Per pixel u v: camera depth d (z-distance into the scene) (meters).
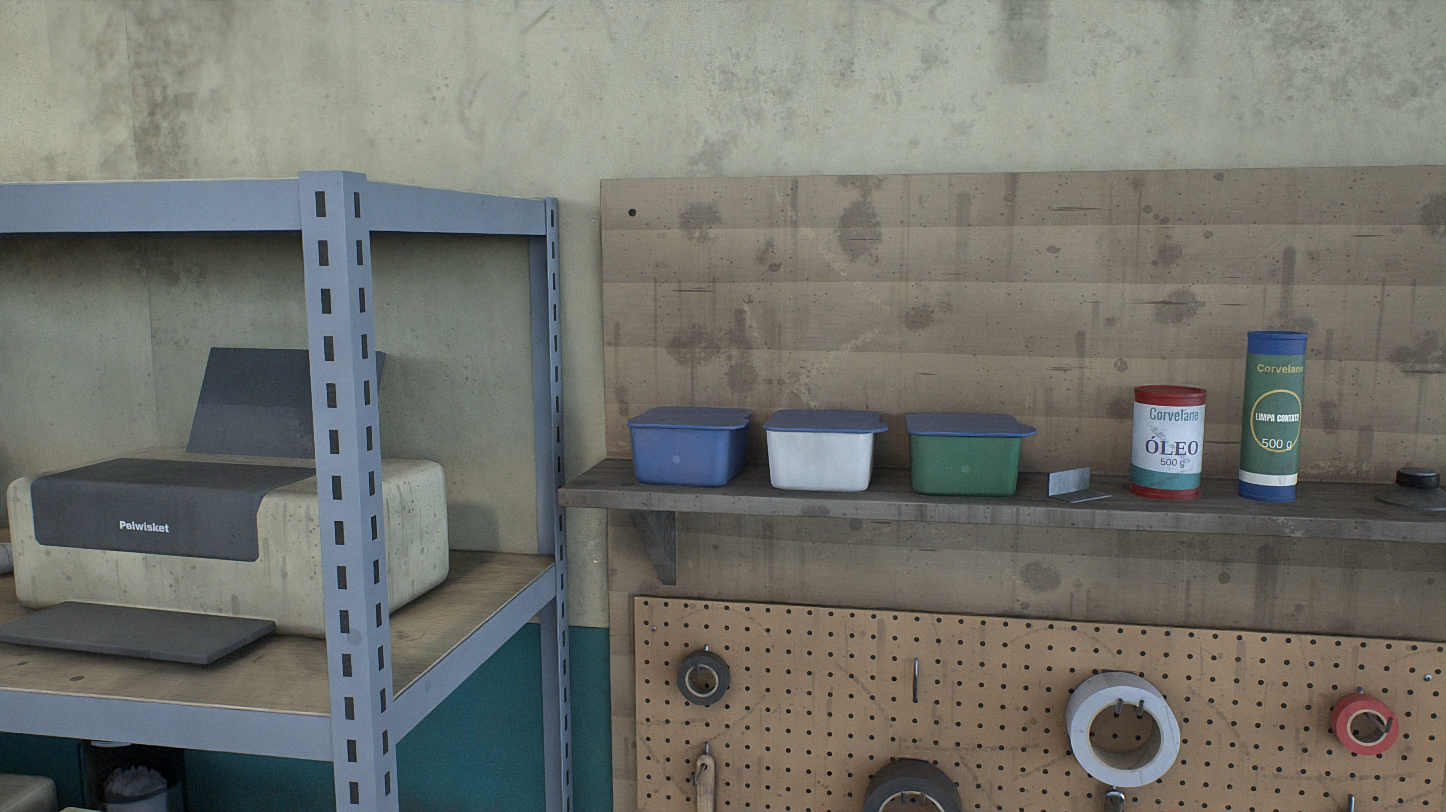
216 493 1.093
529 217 1.250
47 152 1.462
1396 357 1.166
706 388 1.314
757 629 1.321
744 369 1.302
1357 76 1.155
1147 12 1.184
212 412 1.314
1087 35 1.199
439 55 1.341
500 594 1.241
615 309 1.321
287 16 1.371
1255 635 1.212
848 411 1.253
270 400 1.299
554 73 1.317
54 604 1.168
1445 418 1.165
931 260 1.243
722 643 1.332
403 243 1.385
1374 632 1.210
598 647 1.413
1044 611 1.275
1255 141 1.183
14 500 1.160
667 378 1.321
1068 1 1.198
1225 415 1.207
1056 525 1.083
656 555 1.288
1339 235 1.159
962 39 1.224
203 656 1.001
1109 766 1.203
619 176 1.320
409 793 1.497
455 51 1.336
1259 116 1.178
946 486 1.127
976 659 1.276
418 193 0.979
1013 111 1.225
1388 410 1.175
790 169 1.280
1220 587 1.234
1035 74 1.215
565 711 1.408
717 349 1.304
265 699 0.955
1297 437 1.097
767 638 1.321
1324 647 1.200
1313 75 1.163
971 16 1.219
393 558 1.154
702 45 1.279
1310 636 1.201
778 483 1.162
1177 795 1.254
